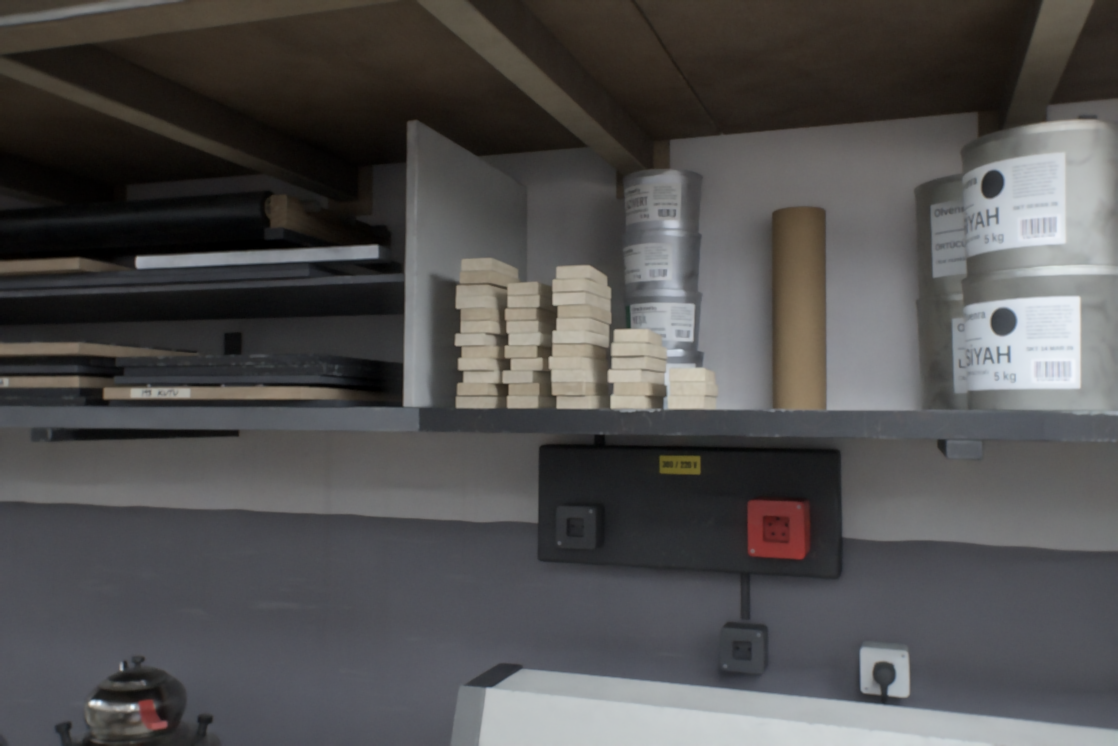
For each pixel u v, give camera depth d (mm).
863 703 1549
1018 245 1234
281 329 2087
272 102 1631
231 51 1406
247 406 1574
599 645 1829
